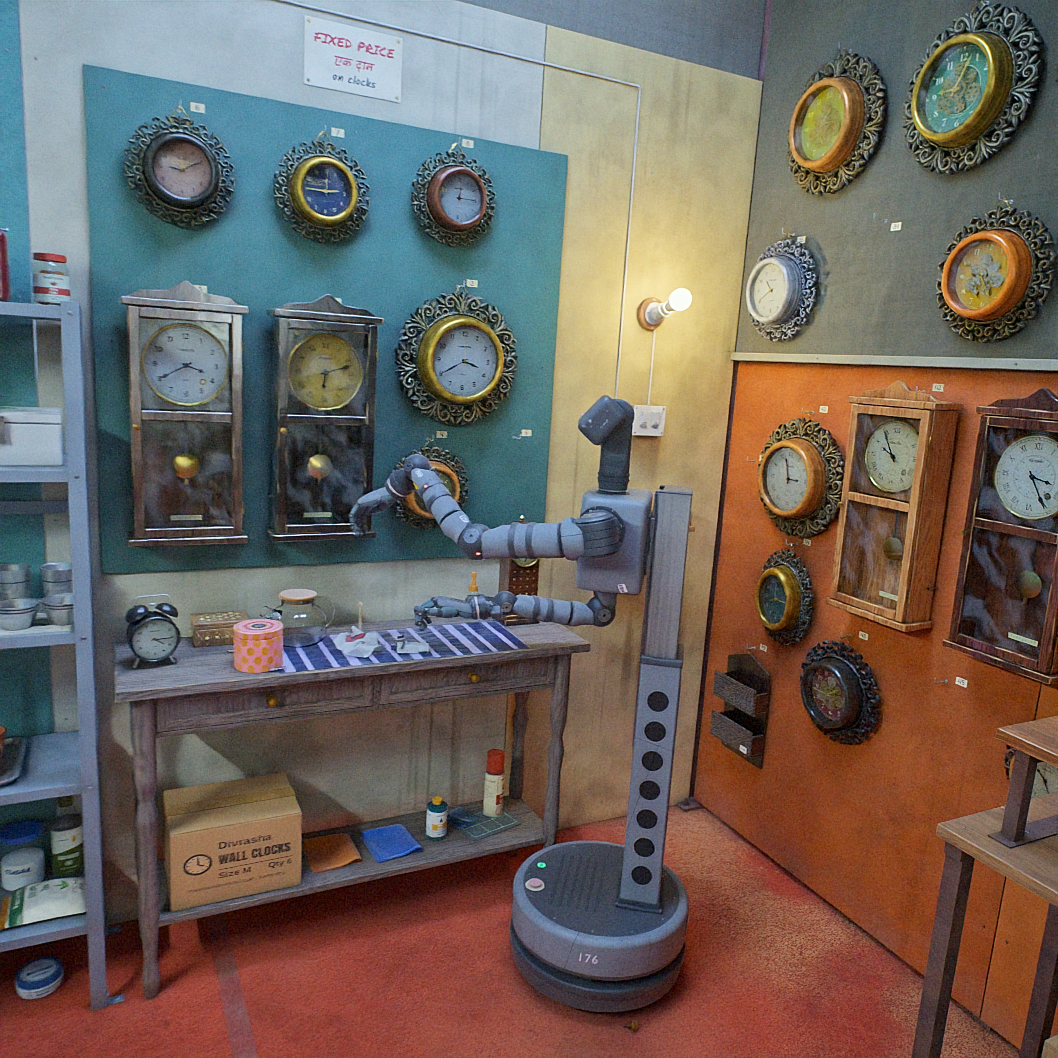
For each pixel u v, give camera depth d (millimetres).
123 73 1874
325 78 2067
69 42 1831
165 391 1971
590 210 2448
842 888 2455
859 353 2319
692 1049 1951
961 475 2072
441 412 2328
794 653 2597
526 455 2497
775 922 2428
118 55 1875
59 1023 1913
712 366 2744
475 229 2267
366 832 2359
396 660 2083
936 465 2057
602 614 2204
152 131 1920
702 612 2929
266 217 2060
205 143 1972
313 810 2434
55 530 2004
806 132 2399
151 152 1860
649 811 2044
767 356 2608
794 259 2469
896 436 2146
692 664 2956
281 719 2012
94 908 1911
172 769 2234
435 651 2165
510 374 2389
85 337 1953
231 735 2286
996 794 2016
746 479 2766
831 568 2453
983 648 1919
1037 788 1871
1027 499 1849
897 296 2203
